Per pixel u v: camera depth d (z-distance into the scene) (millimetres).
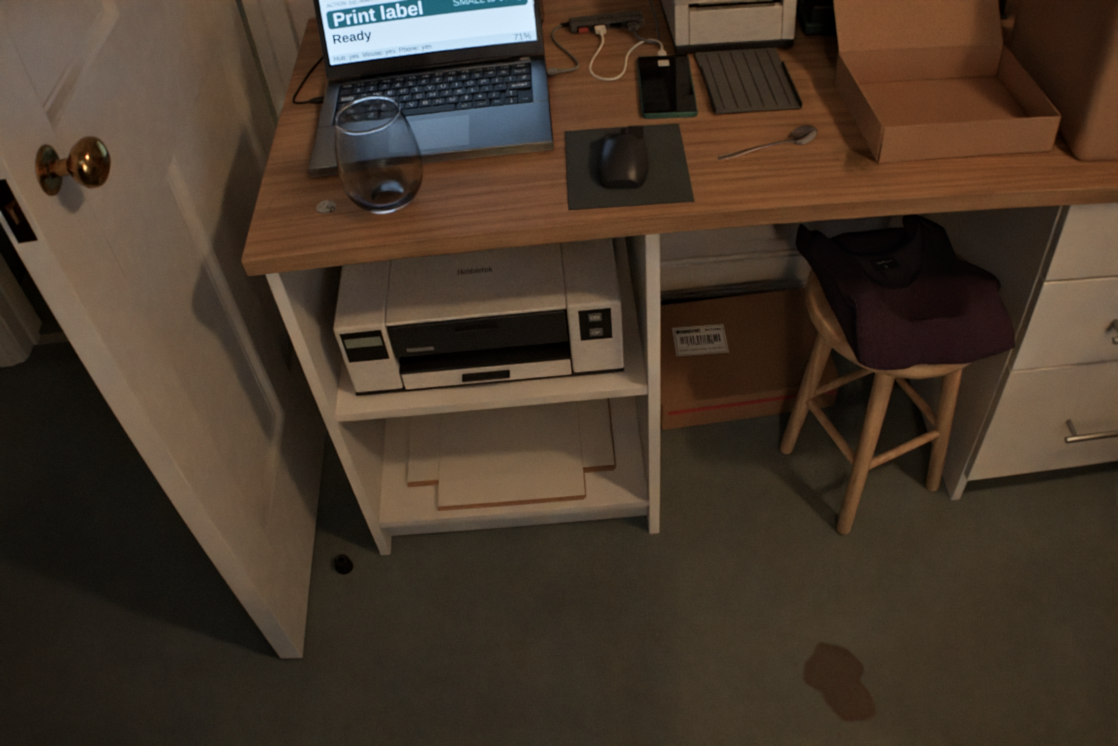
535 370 1436
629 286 1568
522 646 1607
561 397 1440
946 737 1407
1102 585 1534
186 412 1242
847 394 1880
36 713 1585
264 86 2883
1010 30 1368
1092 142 1116
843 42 1244
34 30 908
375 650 1627
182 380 1268
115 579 1766
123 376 1065
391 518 1683
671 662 1558
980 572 1590
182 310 1288
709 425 1868
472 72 1372
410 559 1741
